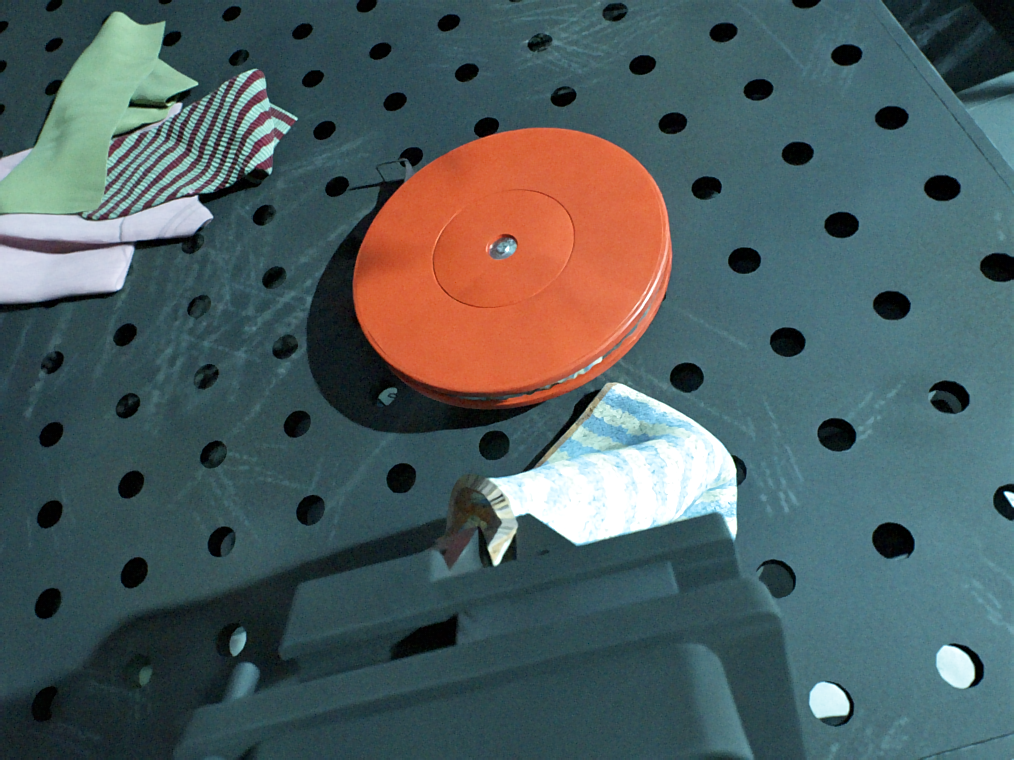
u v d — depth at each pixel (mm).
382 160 464
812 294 362
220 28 555
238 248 463
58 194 502
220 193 486
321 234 452
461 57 484
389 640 146
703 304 373
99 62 552
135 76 544
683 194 402
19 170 510
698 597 121
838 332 351
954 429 322
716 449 297
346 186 477
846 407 337
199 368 432
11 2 635
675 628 118
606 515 229
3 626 393
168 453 413
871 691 291
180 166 492
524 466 361
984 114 1173
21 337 475
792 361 351
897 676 291
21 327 479
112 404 436
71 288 468
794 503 325
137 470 413
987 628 290
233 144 476
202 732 129
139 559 396
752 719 129
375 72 498
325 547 369
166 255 475
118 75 546
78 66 553
